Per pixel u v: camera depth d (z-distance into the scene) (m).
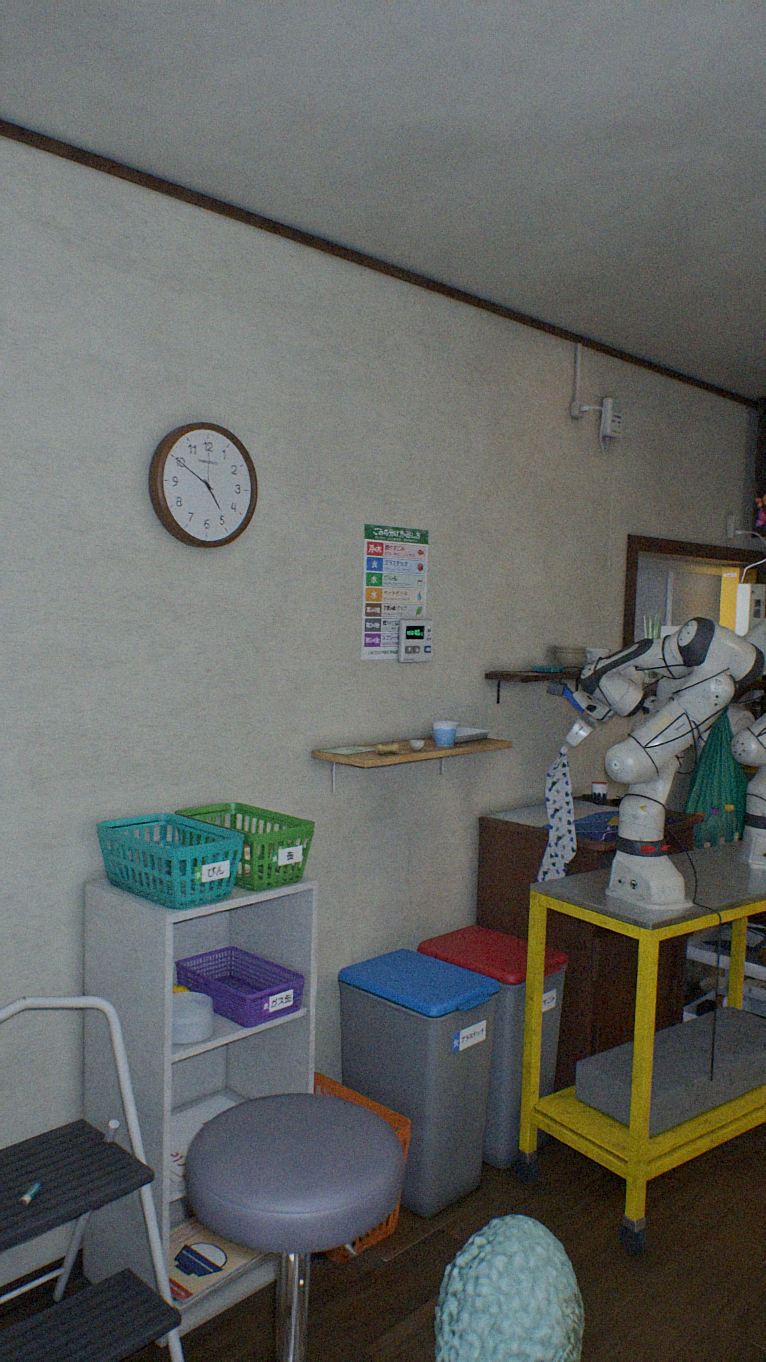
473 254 2.585
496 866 3.111
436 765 2.988
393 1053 2.516
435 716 2.968
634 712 2.745
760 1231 2.469
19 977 2.086
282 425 2.474
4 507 1.988
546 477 3.274
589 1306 2.187
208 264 2.285
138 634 2.228
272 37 1.608
